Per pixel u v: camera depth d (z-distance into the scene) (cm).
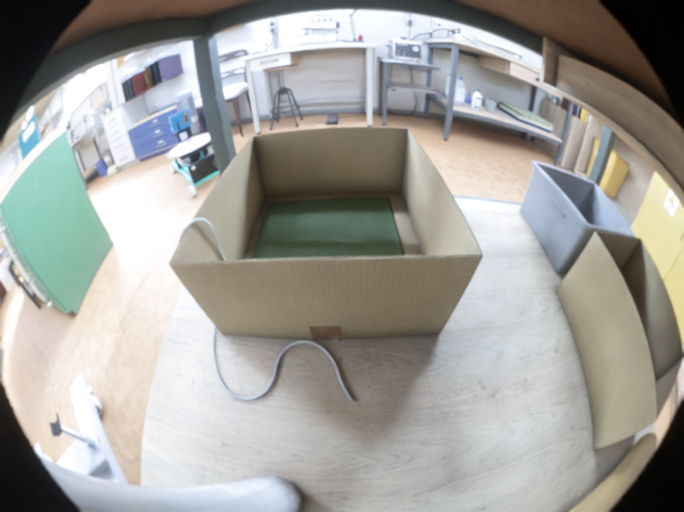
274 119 222.1
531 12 14.5
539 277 48.8
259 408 33.6
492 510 17.5
